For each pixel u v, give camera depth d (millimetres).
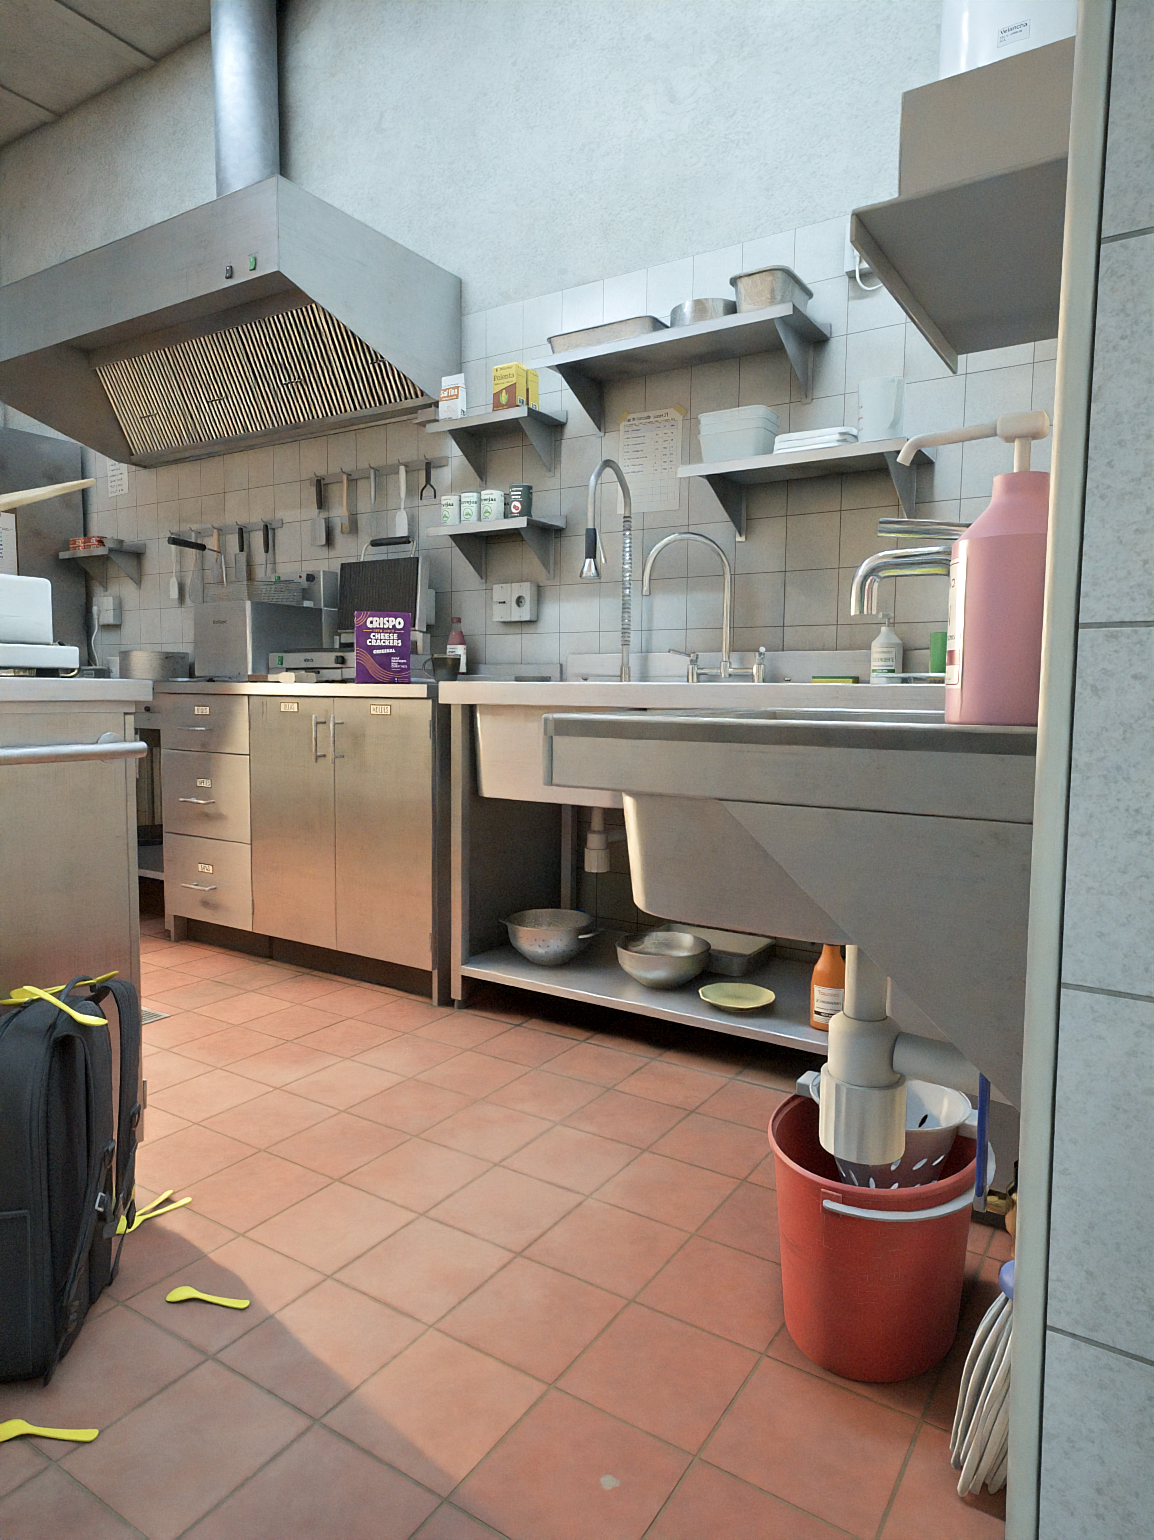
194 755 3102
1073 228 386
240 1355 1258
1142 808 385
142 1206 1612
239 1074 2155
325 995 2706
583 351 2615
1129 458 380
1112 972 394
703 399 2736
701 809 672
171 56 3897
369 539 3476
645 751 661
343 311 2760
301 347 3359
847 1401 1188
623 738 669
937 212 580
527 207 3020
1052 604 398
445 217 3198
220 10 3358
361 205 3396
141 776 4323
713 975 2513
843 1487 1062
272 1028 2444
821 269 2534
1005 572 565
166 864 3219
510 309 3079
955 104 569
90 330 3041
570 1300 1373
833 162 2501
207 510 3959
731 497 2626
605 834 2632
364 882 2717
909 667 2456
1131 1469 402
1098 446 385
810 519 2589
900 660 2409
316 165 3502
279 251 2565
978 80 562
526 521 2838
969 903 551
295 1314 1339
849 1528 1011
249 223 2615
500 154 3063
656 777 657
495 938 2826
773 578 2655
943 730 553
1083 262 385
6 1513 1024
